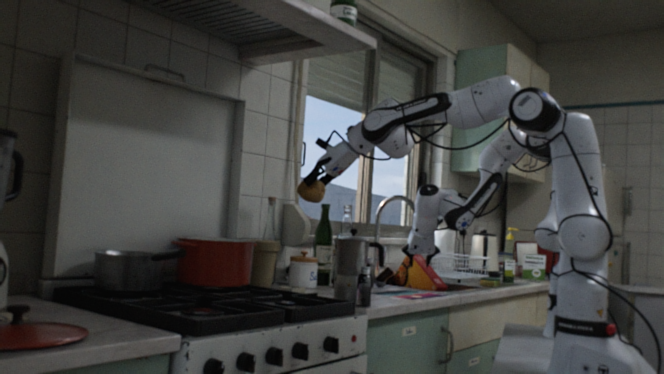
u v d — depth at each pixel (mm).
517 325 2146
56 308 1283
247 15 1725
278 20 1601
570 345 1356
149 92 1675
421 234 2216
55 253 1407
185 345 1097
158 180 1698
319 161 1728
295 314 1364
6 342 898
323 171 1755
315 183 1771
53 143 1461
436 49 3215
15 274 1430
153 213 1684
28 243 1475
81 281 1517
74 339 962
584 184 1385
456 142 3352
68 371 939
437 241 3104
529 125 1422
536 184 3834
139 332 1088
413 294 2009
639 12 3801
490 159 2077
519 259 3260
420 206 2129
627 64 4156
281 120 2220
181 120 1765
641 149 4052
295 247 2293
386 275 2446
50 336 951
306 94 2335
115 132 1588
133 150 1632
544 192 3799
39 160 1494
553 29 4214
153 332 1097
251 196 2098
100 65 1554
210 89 1940
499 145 2070
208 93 1824
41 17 1494
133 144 1632
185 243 1575
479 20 3670
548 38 4412
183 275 1624
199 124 1820
